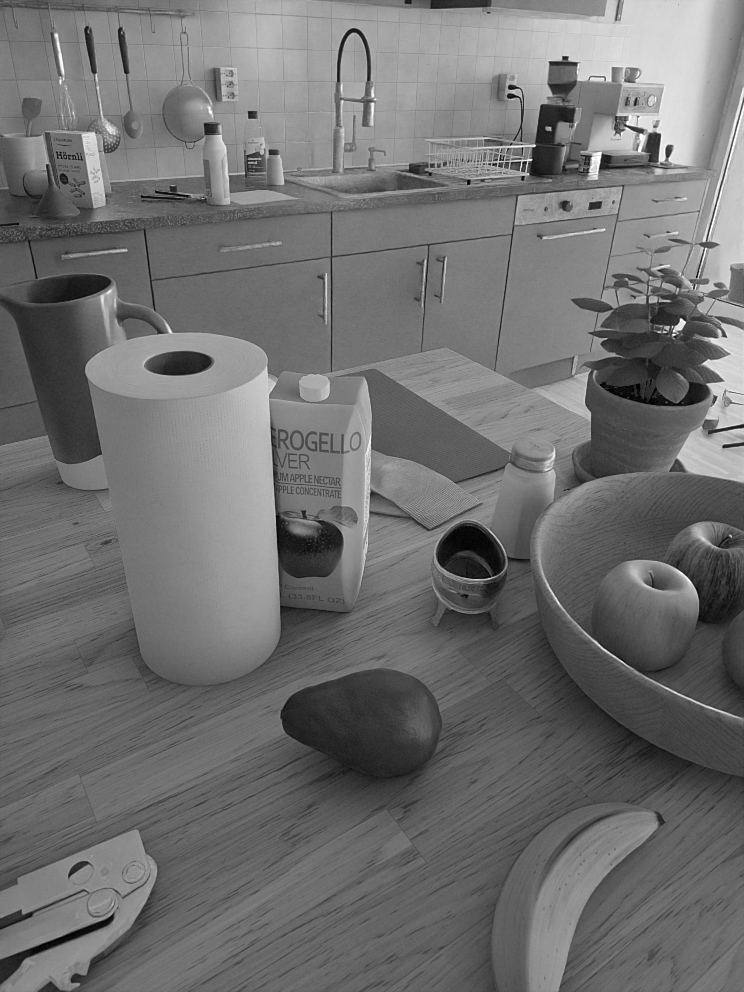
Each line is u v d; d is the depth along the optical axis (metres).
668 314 0.692
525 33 2.995
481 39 2.894
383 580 0.630
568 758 0.476
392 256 2.436
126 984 0.352
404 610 0.597
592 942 0.376
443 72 2.869
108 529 0.683
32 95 2.145
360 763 0.433
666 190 3.064
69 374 0.665
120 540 0.480
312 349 2.430
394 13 2.645
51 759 0.462
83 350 0.658
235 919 0.381
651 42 3.415
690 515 0.646
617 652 0.528
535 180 2.682
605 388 0.763
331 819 0.433
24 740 0.474
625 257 3.118
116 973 0.357
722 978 0.363
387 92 2.776
